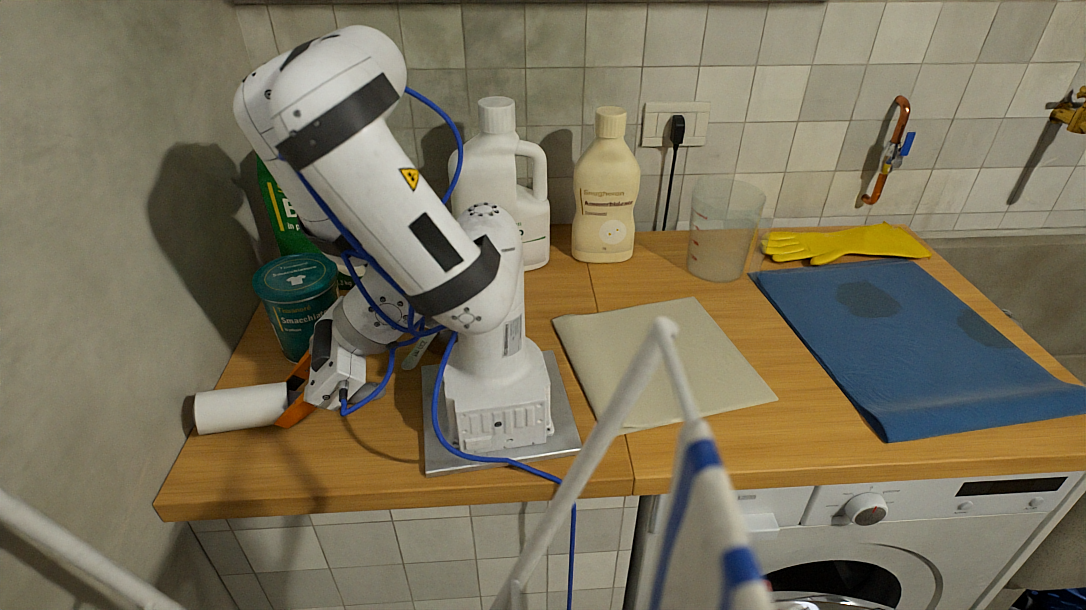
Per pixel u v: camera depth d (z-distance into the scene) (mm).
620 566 883
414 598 895
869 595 1105
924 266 1092
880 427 777
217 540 777
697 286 1035
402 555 827
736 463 732
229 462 728
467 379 719
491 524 799
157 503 682
